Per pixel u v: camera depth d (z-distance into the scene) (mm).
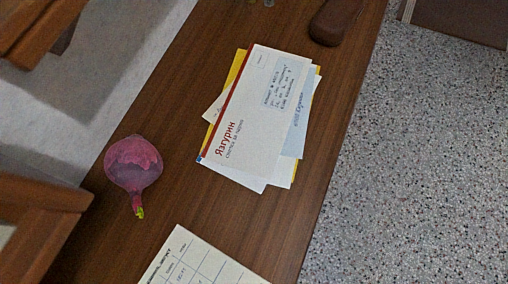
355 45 457
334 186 1231
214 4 490
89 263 345
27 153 296
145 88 431
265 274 339
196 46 459
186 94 427
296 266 342
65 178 359
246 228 358
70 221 143
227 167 378
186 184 379
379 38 1510
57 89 302
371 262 1122
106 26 334
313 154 392
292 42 460
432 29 1517
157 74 440
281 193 373
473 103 1369
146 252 349
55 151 329
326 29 427
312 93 417
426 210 1192
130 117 414
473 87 1401
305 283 1097
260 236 355
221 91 429
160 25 429
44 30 161
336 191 1223
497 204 1199
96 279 339
